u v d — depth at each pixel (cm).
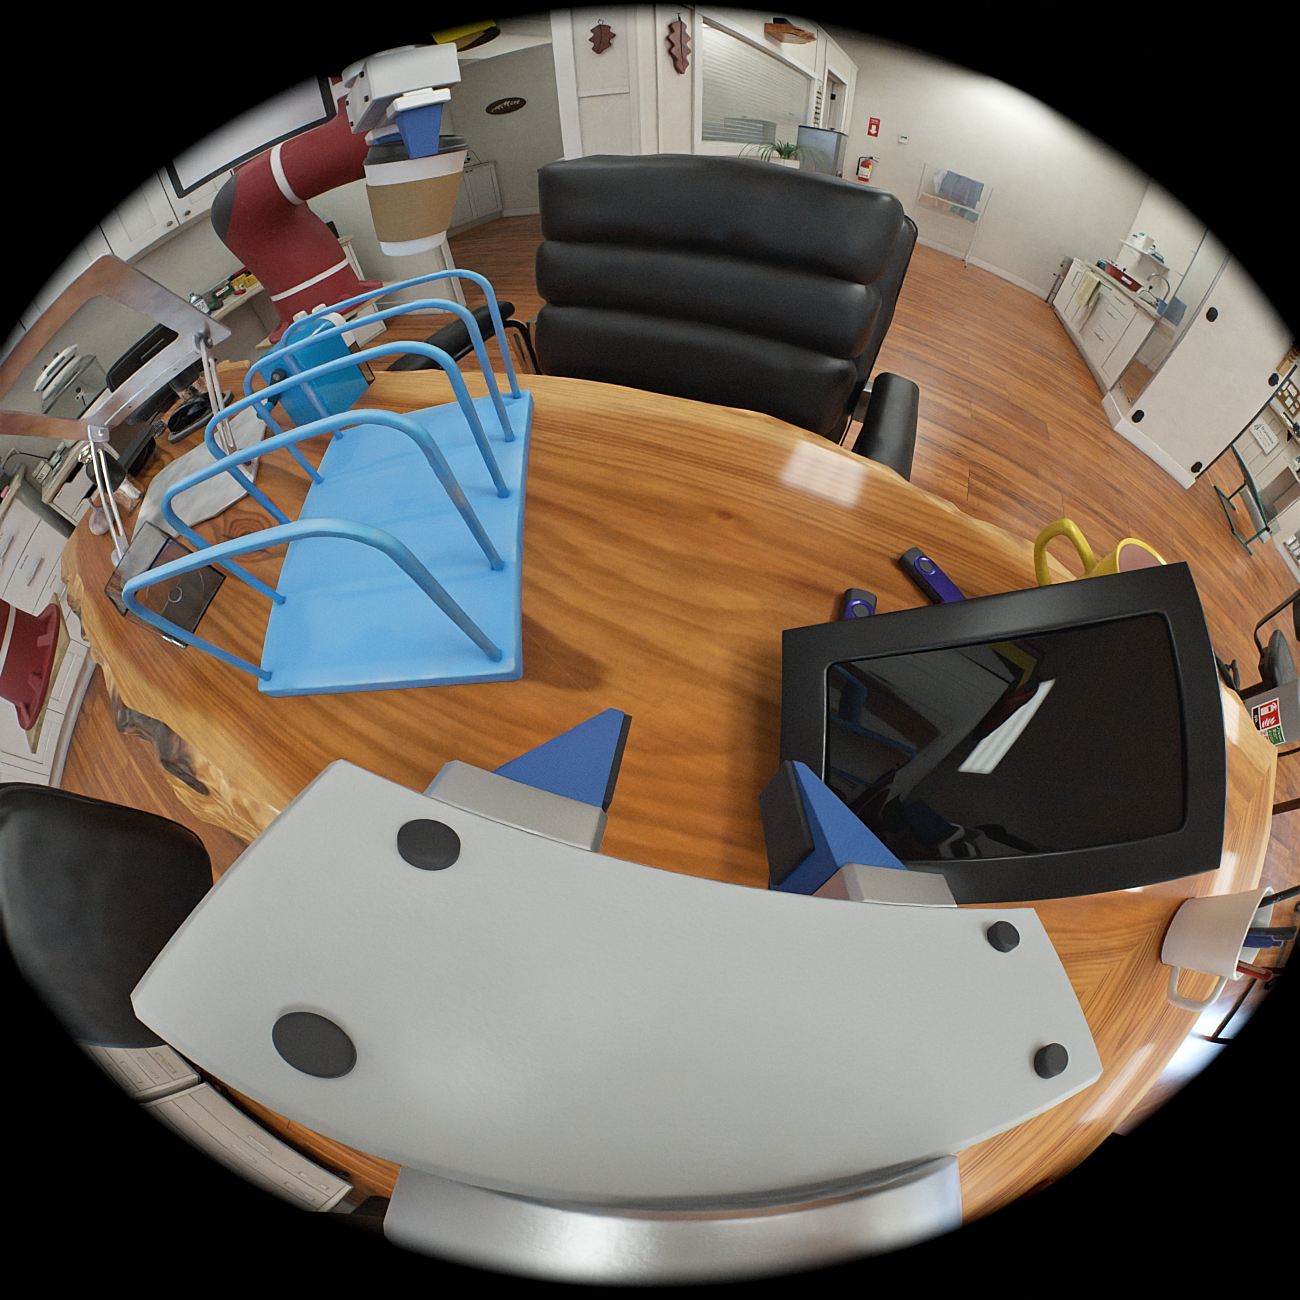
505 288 188.1
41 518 56.8
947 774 15.5
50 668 24.0
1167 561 119.1
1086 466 137.0
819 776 18.7
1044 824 12.2
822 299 42.6
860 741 18.3
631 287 50.2
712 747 23.6
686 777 23.0
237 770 22.7
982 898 12.4
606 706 24.5
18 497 41.8
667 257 44.6
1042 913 18.4
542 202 38.6
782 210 32.4
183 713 24.1
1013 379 159.8
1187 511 133.9
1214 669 8.5
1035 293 252.7
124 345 70.7
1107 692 12.0
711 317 51.4
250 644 26.1
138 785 90.0
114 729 97.1
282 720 24.1
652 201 35.5
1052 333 203.8
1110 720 11.6
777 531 28.4
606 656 25.5
